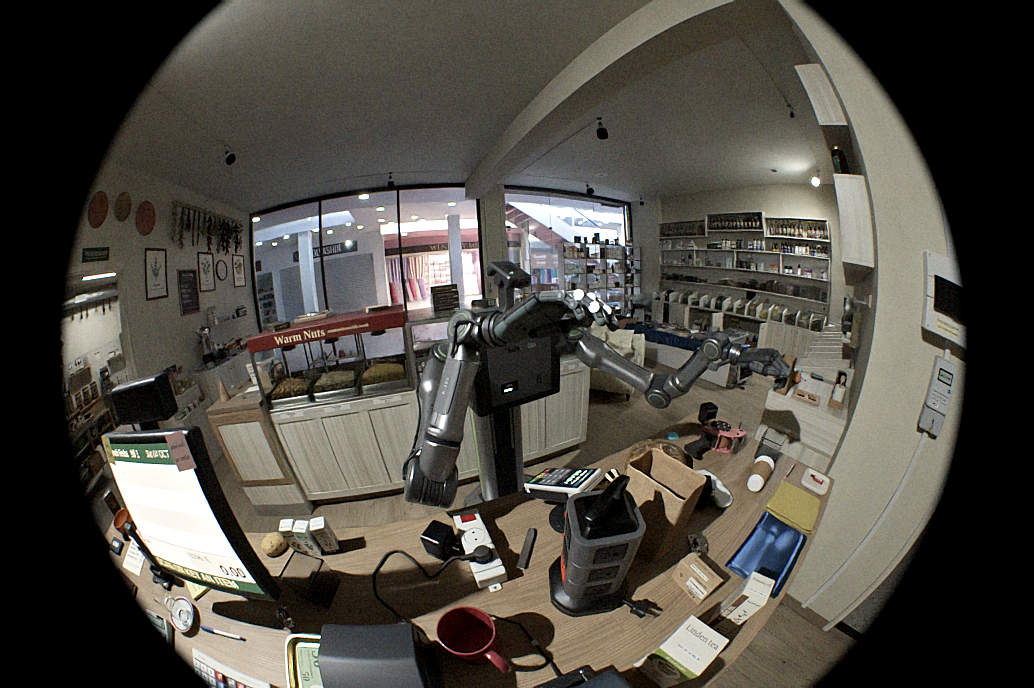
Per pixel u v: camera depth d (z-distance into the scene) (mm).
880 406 304
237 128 1013
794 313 2998
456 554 449
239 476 1113
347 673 116
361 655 150
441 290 1680
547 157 3495
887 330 279
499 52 1233
